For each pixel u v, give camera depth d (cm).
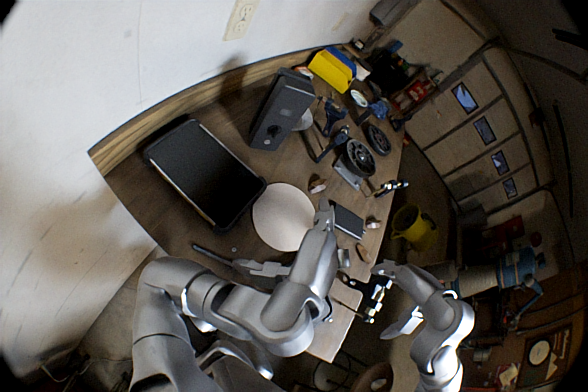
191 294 19.1
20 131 7.2
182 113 38.4
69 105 13.8
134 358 10.3
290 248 39.8
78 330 43.0
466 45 175.5
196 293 19.1
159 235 29.5
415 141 335.4
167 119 35.1
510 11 57.2
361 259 47.5
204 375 12.0
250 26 34.8
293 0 35.7
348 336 127.7
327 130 57.6
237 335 16.4
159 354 11.1
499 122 207.8
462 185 324.1
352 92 81.3
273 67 57.9
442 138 297.1
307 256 21.3
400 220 189.0
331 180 53.5
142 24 15.6
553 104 77.6
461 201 345.0
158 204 31.3
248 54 44.4
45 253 18.6
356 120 71.3
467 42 171.1
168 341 13.0
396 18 85.0
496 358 114.4
